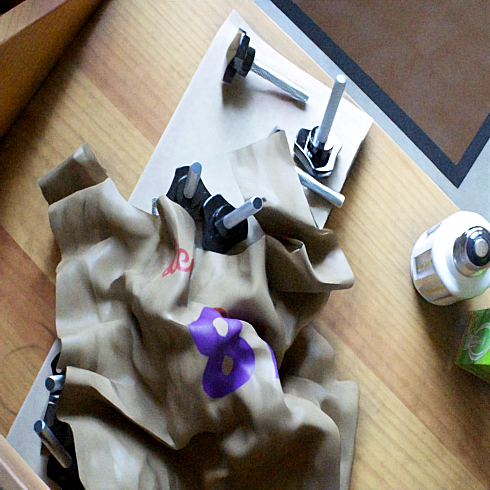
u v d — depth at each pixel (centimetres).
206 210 54.3
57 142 61.1
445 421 59.2
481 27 142.3
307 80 60.2
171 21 62.1
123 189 60.8
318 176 55.9
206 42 62.0
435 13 142.4
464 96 141.0
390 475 58.8
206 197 55.5
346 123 59.3
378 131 61.3
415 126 140.5
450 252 52.1
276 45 62.0
